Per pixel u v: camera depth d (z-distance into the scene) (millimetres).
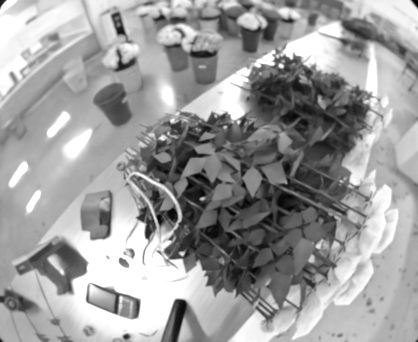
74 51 2770
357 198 306
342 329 792
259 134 273
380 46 4285
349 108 504
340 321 834
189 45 1626
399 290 809
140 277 400
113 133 1818
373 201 235
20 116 2349
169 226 471
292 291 301
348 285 184
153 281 399
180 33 1973
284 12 2534
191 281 399
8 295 266
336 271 208
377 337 642
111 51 1631
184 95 2048
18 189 1535
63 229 466
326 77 495
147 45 3087
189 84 2162
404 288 799
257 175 259
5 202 1445
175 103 1981
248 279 282
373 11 6663
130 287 389
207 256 327
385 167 1445
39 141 1920
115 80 2420
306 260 199
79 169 1612
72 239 451
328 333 804
